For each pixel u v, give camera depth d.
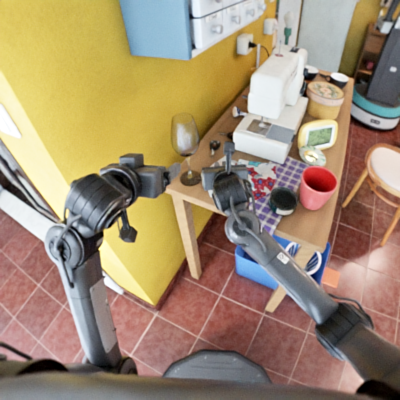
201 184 0.809
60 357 1.144
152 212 0.909
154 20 0.439
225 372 0.890
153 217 0.928
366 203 1.661
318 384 1.022
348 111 1.056
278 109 0.713
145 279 1.043
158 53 0.499
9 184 1.917
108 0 0.411
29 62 0.338
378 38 2.020
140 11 0.433
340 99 0.927
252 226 0.472
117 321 1.272
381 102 2.043
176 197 0.846
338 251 1.454
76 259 0.332
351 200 1.684
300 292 0.432
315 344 1.144
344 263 1.403
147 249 0.970
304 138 0.830
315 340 1.157
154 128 0.738
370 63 2.363
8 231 1.663
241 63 1.149
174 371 0.900
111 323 0.406
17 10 0.293
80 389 0.107
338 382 1.015
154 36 0.469
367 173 1.362
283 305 1.287
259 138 0.819
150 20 0.442
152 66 0.617
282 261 0.453
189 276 1.421
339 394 0.104
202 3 0.407
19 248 1.569
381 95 2.000
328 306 0.420
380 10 2.111
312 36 2.079
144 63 0.586
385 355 0.244
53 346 1.178
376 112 2.037
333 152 0.880
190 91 0.838
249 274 1.330
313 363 1.087
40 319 1.269
